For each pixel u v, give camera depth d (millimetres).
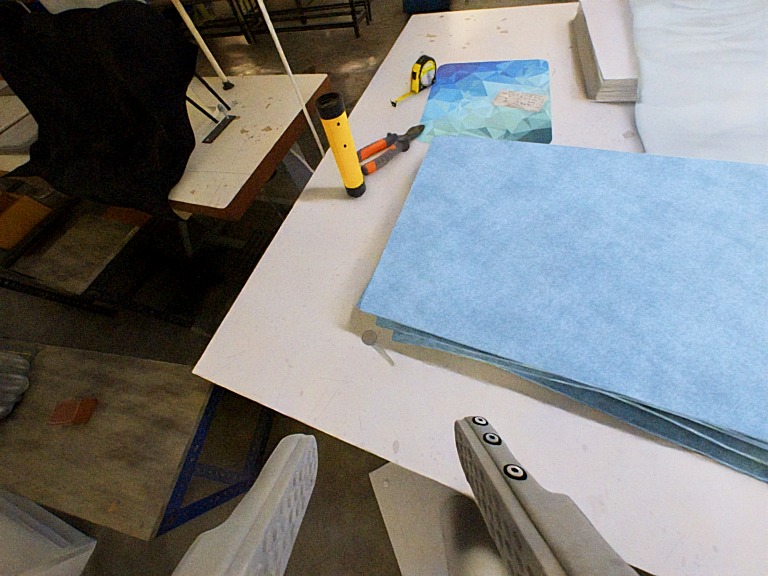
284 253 410
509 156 360
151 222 1449
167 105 512
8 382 659
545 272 270
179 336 1251
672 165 310
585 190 312
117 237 942
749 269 239
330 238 410
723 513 204
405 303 278
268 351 334
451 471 245
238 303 378
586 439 241
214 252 1488
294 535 61
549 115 468
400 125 527
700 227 267
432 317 266
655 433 232
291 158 792
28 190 2205
